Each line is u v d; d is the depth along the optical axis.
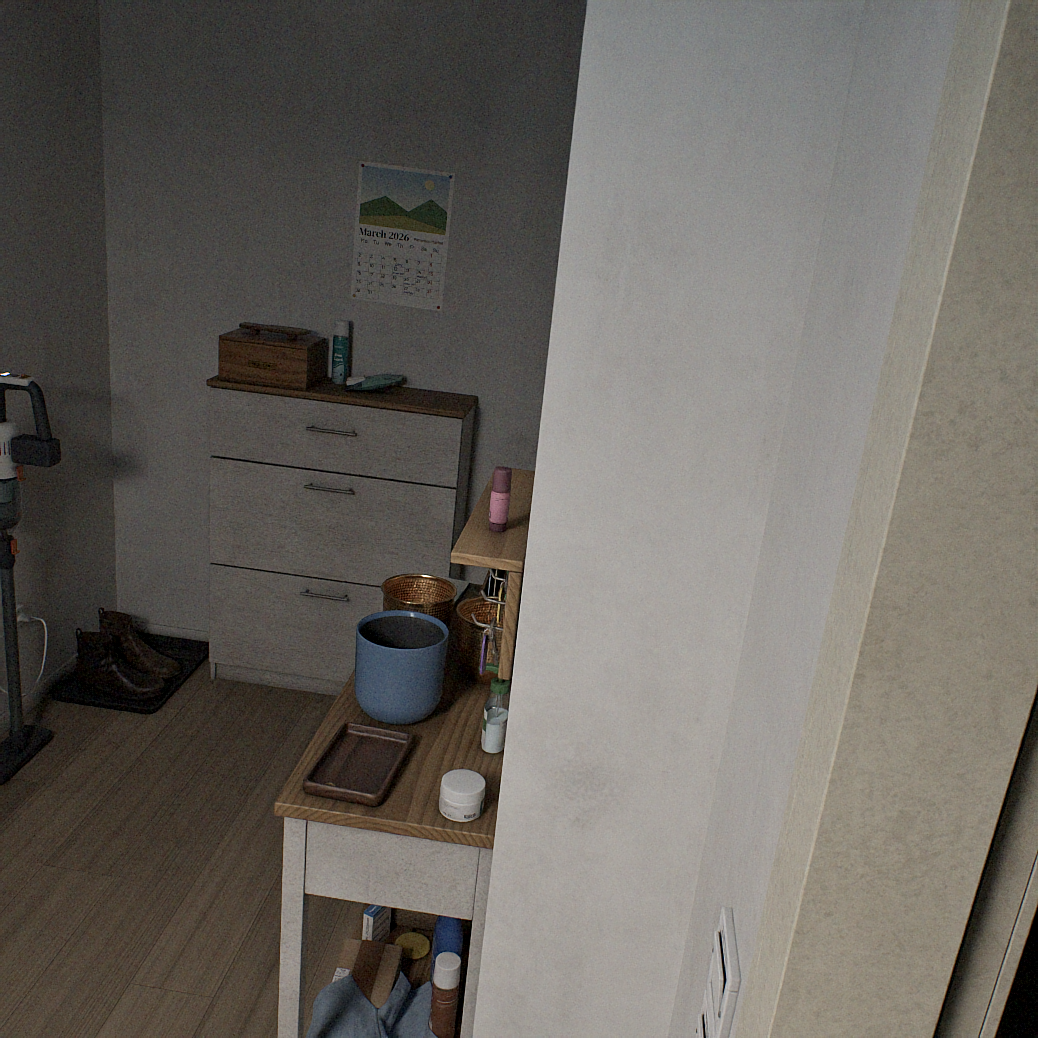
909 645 0.536
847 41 0.815
